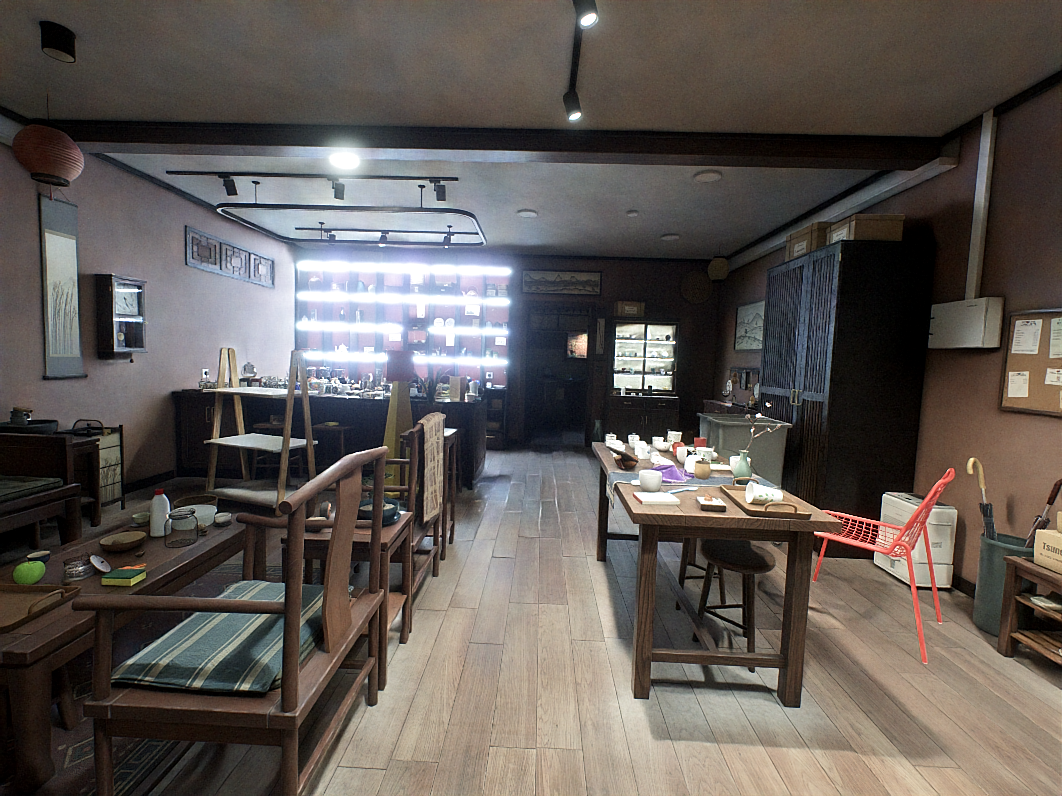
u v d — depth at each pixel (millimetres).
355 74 2496
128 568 1731
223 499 3920
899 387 3047
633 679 1771
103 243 3701
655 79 2450
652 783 1410
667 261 6613
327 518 1893
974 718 1720
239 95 2742
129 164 3847
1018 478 2421
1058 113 2293
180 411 4488
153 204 4157
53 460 2748
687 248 6008
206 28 2176
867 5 1904
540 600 2457
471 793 1357
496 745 1528
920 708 1763
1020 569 2049
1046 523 2154
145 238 4087
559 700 1740
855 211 3736
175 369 4474
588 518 3759
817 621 2344
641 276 6668
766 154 3008
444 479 2851
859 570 2957
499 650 2025
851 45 2142
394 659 1941
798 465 3404
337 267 6624
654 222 4944
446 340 6801
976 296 2673
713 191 4003
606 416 6652
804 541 1696
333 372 6889
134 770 1388
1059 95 2292
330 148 3115
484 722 1623
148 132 3124
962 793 1412
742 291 5886
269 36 2217
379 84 2581
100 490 3254
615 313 6506
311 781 1378
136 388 4051
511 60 2334
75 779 1353
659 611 2387
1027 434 2384
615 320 6445
